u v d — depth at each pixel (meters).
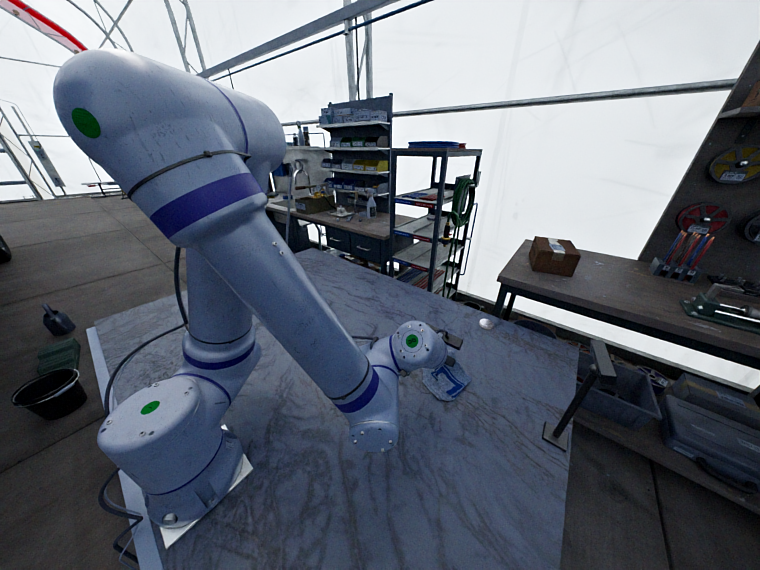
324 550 0.509
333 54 2.521
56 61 6.938
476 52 1.793
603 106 1.505
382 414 0.451
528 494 0.594
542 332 1.538
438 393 0.828
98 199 7.539
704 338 0.848
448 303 1.333
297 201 2.308
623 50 1.380
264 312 0.330
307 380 0.882
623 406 1.193
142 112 0.222
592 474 1.217
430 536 0.528
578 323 2.046
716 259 1.213
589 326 2.003
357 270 1.688
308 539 0.523
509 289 1.245
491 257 2.294
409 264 1.737
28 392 1.419
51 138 7.241
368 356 0.587
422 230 1.685
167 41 4.576
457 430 0.729
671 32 1.268
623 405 1.191
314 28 2.168
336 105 2.296
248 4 2.990
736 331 0.848
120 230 4.738
